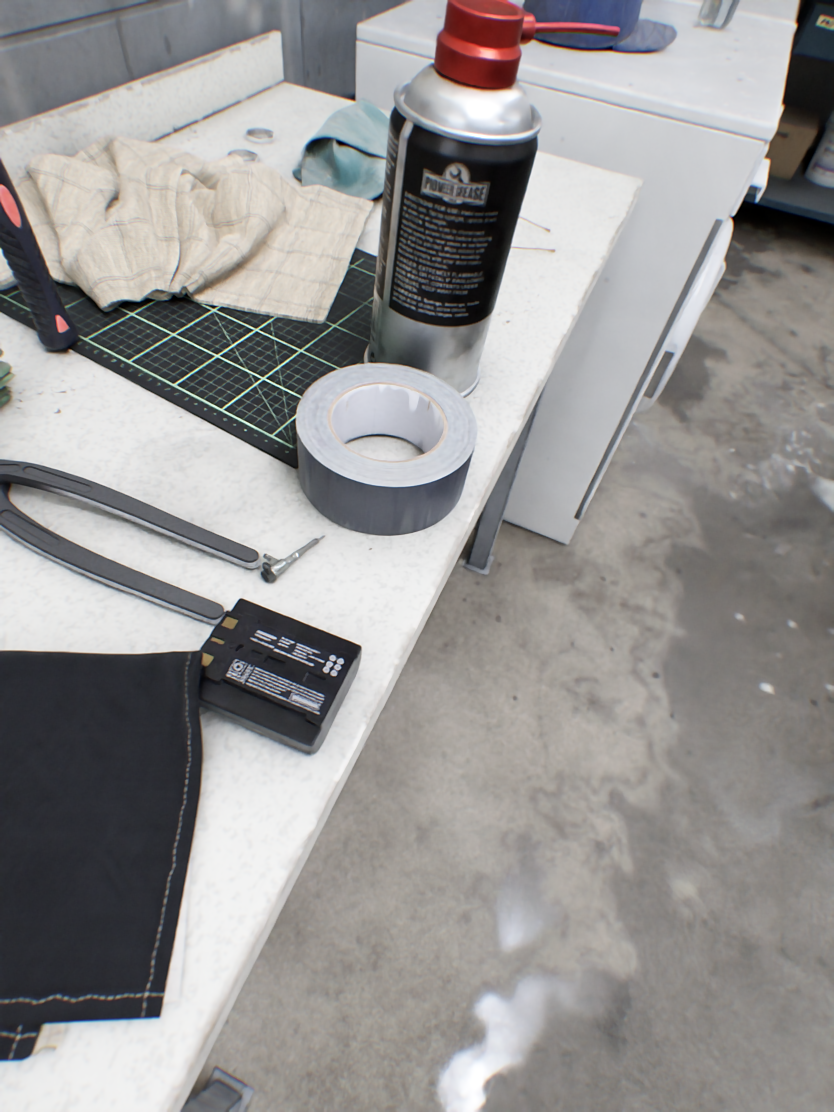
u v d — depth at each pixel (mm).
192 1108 712
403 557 396
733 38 1093
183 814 285
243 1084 896
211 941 261
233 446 443
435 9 1021
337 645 326
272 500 415
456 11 316
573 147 921
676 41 1042
